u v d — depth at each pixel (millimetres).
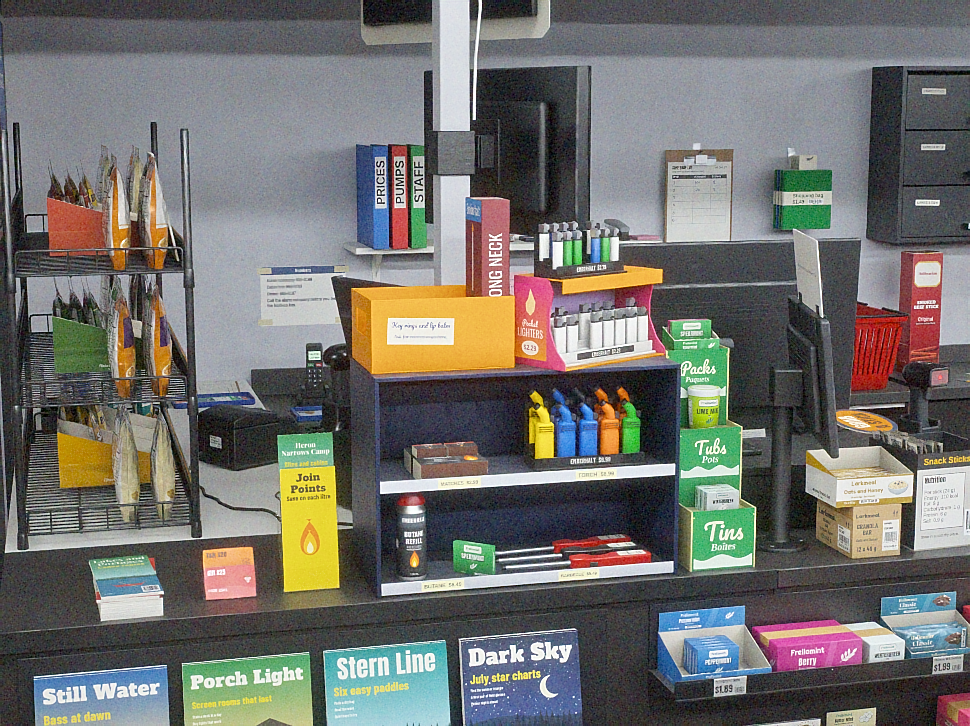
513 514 2982
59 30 4546
